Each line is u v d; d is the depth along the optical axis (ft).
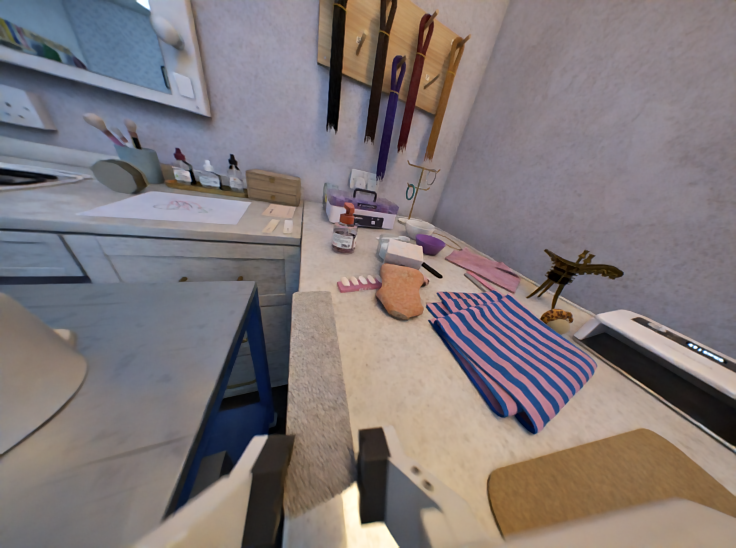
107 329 0.764
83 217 1.074
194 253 1.304
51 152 1.764
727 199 1.132
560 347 0.862
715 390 0.854
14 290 0.824
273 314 1.799
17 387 0.480
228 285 1.140
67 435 0.504
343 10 1.790
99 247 1.117
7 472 0.437
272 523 0.166
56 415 0.531
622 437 0.607
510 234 2.328
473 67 2.630
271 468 0.174
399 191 3.213
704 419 0.732
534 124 2.101
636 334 0.874
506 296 1.118
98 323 0.778
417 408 0.558
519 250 2.227
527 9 2.187
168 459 0.505
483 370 0.678
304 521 0.344
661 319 1.335
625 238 1.491
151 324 0.822
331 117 2.143
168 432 0.549
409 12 2.088
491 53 2.609
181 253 1.278
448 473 0.445
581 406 0.686
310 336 0.319
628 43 1.492
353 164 2.746
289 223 1.706
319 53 2.015
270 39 1.888
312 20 1.917
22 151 1.707
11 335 0.490
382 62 2.075
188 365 0.713
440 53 2.374
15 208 1.008
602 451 0.556
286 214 1.915
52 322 0.743
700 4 1.220
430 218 3.738
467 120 2.980
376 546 0.338
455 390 0.634
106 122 1.808
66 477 0.448
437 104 2.665
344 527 0.348
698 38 1.225
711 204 1.177
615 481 0.497
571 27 1.818
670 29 1.320
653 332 0.932
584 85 1.726
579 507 0.436
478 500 0.417
